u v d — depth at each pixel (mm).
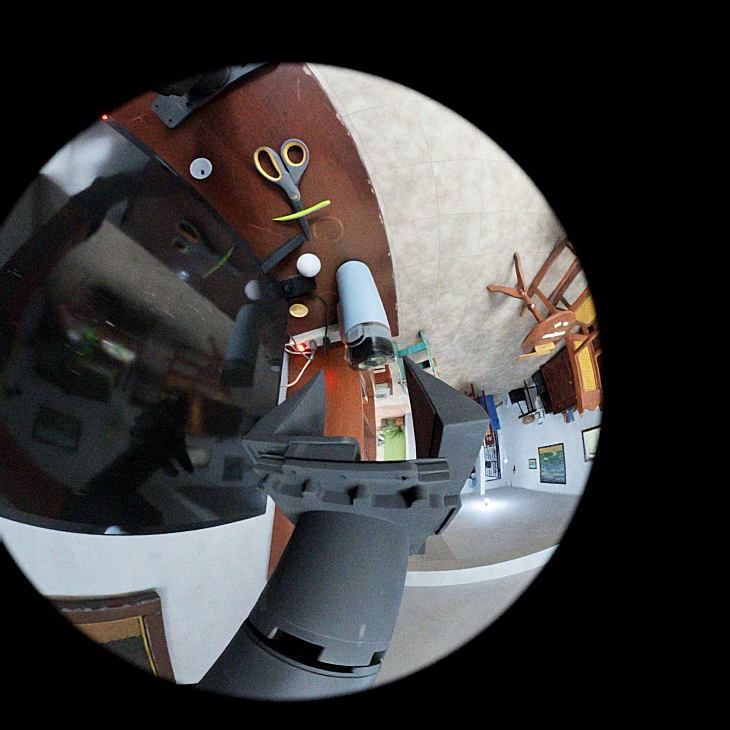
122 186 76
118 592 112
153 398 127
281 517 543
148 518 98
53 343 60
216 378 190
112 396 98
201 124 80
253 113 75
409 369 92
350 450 60
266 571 469
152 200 112
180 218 149
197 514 136
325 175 171
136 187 90
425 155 235
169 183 125
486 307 843
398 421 4245
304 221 253
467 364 1619
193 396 162
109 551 149
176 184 134
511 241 330
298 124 93
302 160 151
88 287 79
